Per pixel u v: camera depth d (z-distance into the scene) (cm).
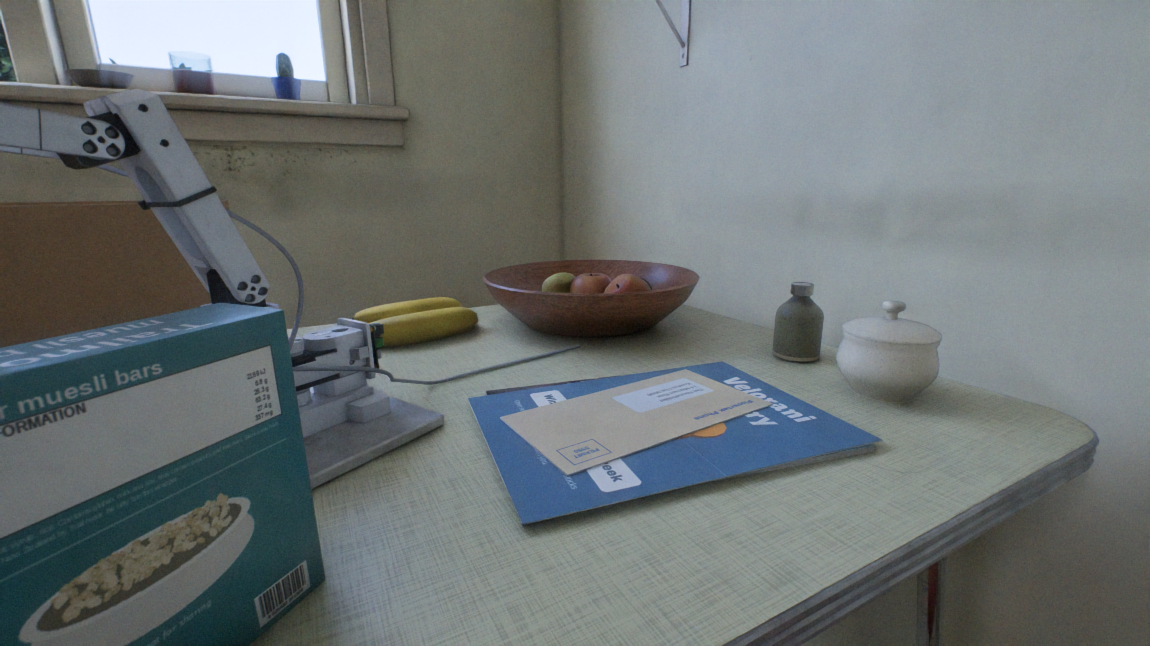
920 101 63.9
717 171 95.4
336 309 128.3
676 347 67.7
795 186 81.2
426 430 44.1
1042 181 54.5
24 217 40.7
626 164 120.6
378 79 120.6
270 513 24.1
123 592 18.7
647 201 115.3
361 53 119.3
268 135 112.8
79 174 100.9
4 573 15.7
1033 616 60.2
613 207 127.7
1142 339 49.5
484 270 144.5
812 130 77.4
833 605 27.0
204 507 21.2
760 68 84.2
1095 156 50.7
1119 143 49.2
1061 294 54.3
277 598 24.8
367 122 121.4
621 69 117.6
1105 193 50.5
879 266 71.0
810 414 45.8
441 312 72.2
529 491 34.5
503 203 143.0
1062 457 39.4
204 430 21.0
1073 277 53.3
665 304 68.5
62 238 42.1
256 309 23.8
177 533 20.3
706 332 74.6
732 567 28.3
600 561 28.8
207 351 20.8
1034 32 53.6
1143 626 51.9
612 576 27.7
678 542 30.3
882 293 71.1
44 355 17.3
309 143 117.0
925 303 66.3
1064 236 53.5
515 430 43.0
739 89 88.5
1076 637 56.9
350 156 122.7
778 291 86.6
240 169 113.0
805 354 60.6
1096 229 51.3
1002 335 59.4
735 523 32.0
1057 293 54.6
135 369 18.5
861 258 73.1
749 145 88.1
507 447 40.5
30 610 16.3
